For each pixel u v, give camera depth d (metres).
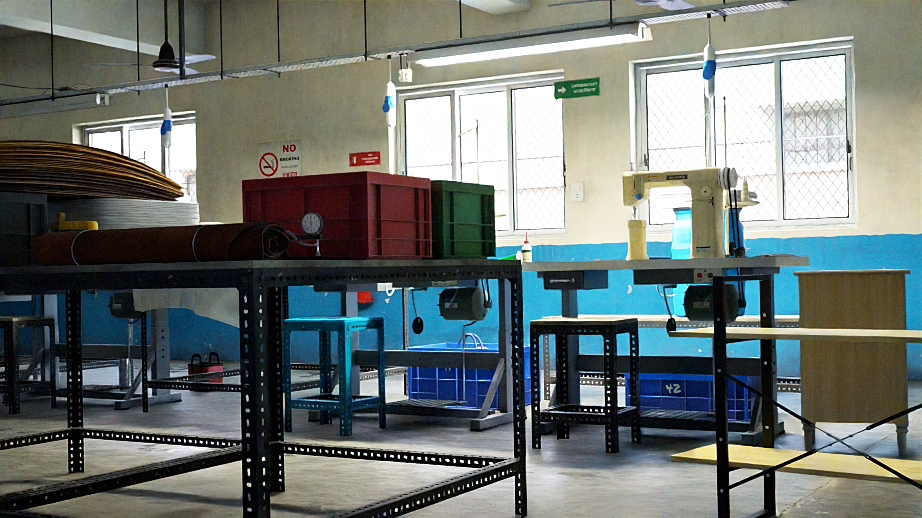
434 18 8.905
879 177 7.297
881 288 4.441
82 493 3.231
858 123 7.359
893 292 4.427
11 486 4.143
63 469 4.488
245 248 2.618
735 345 7.758
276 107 9.670
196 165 10.110
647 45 8.054
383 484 4.037
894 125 7.251
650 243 8.051
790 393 6.611
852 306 4.475
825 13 7.456
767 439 3.424
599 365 5.389
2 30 10.948
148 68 10.385
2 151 3.375
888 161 7.270
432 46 6.036
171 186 4.050
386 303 9.138
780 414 5.698
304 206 2.991
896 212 7.248
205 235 2.673
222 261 2.471
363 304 9.246
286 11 9.612
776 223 7.785
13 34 11.137
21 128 11.215
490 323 8.678
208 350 10.053
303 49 9.528
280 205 3.041
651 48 8.039
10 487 4.123
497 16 8.635
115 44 9.441
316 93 9.465
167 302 6.195
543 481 4.033
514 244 8.575
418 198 3.095
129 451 4.917
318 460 4.582
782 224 7.737
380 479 4.135
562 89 8.372
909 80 7.206
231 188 9.915
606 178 8.211
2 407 6.702
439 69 8.886
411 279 2.956
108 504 3.779
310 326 5.347
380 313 9.166
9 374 6.374
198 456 3.645
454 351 5.803
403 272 2.924
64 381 8.306
